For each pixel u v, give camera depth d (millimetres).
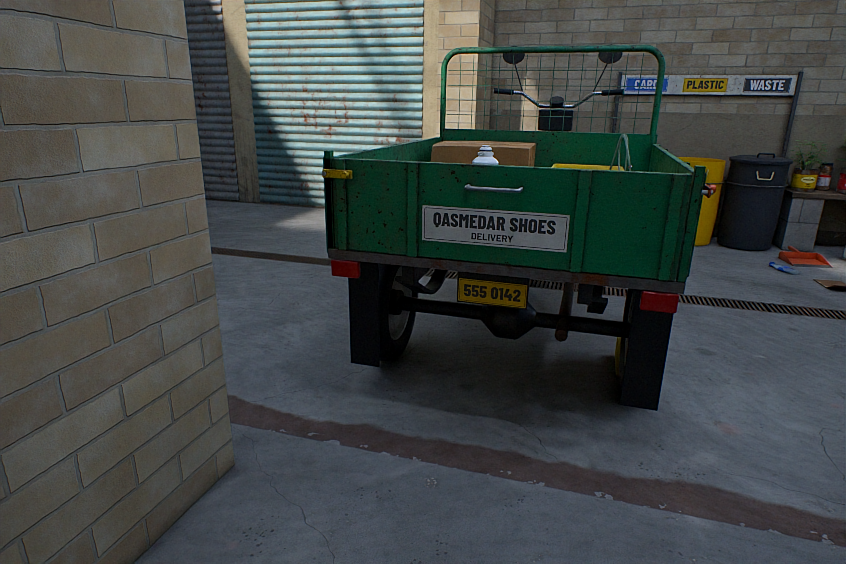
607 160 2488
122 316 1113
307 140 5181
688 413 1850
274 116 5216
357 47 4794
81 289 1015
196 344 1341
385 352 2042
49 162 930
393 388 1983
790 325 2619
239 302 2809
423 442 1669
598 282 1449
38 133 906
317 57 4926
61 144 947
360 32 4739
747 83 4010
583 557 1252
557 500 1432
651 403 1669
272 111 5202
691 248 1358
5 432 906
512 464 1573
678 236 1356
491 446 1654
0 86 841
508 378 2068
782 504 1430
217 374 1433
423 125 4829
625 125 4357
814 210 3890
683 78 4120
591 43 4257
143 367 1183
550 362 2203
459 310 2065
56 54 922
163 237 1199
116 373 1114
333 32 4810
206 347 1378
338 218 1603
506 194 1449
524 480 1506
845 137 3958
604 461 1592
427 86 4720
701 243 4085
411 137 4889
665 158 1905
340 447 1638
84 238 1010
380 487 1470
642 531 1332
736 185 3935
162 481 1276
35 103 896
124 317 1119
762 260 3741
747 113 4091
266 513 1371
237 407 1844
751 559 1254
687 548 1282
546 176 1406
